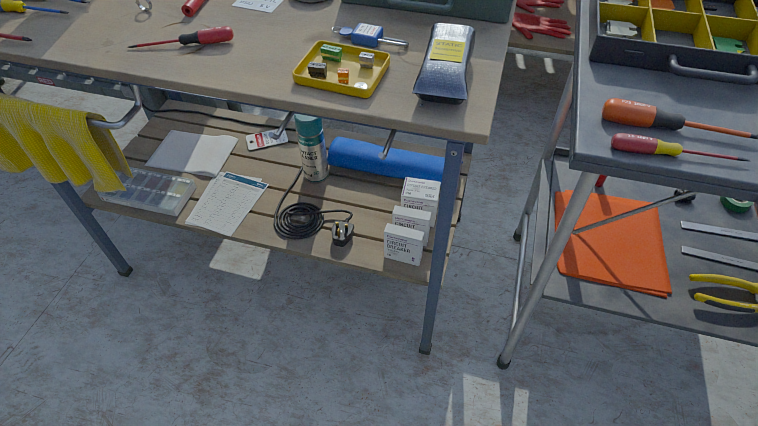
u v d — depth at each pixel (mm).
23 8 864
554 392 1207
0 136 912
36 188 1667
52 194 1649
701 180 633
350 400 1200
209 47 792
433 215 1125
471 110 683
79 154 877
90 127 880
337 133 1378
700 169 632
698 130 681
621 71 772
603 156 650
